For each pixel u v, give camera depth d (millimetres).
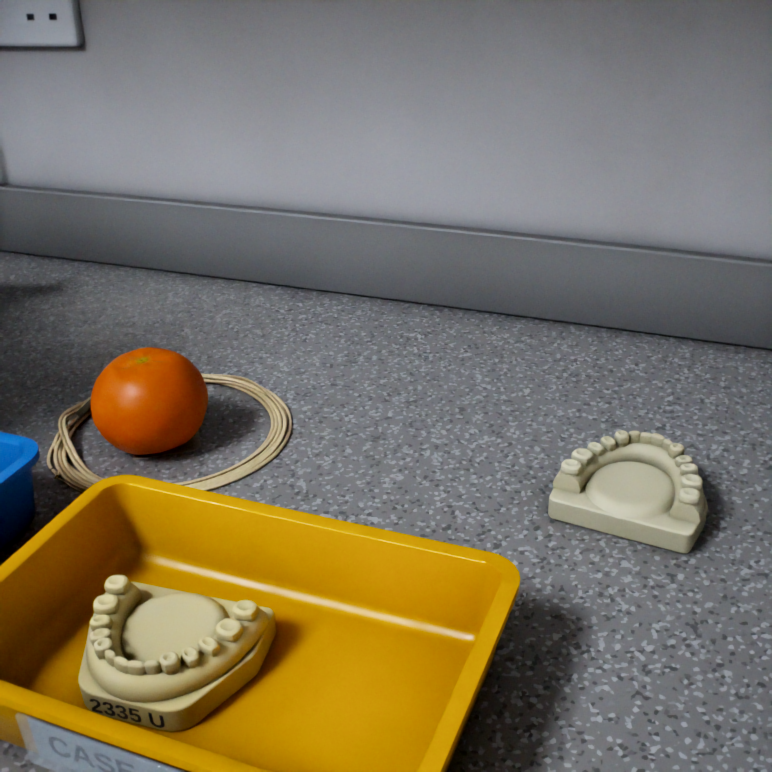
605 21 580
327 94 668
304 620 402
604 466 481
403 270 697
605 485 466
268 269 739
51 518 477
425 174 669
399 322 678
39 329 683
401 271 698
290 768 334
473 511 476
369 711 357
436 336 656
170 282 757
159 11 685
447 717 305
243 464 515
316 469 513
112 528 432
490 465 513
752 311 618
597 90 601
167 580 427
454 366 616
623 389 584
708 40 564
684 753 340
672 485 464
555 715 358
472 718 358
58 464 515
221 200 739
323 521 401
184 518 424
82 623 402
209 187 738
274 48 666
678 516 445
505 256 664
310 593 411
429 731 348
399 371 612
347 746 342
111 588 385
